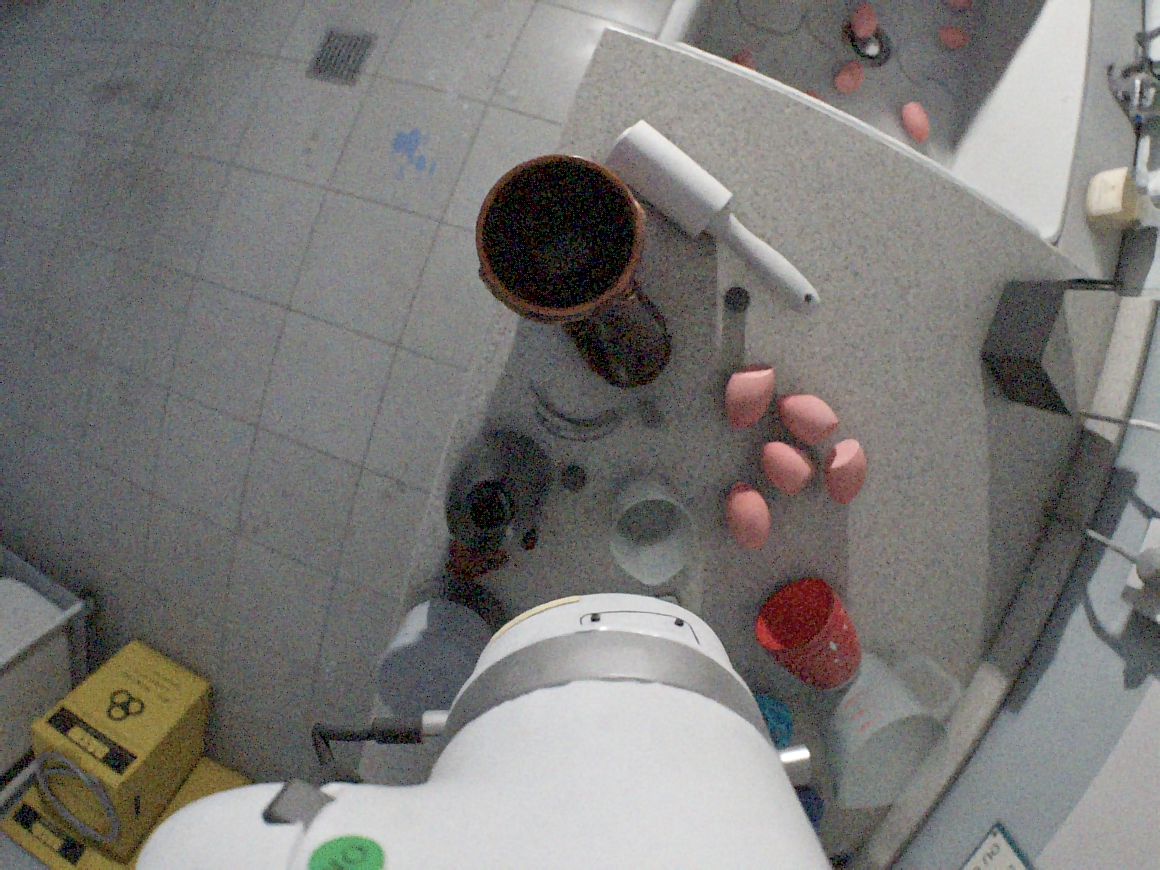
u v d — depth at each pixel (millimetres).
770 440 611
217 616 1600
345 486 1538
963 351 599
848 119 576
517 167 347
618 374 562
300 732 1676
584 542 625
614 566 631
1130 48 550
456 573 607
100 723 1231
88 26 1233
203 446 1507
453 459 607
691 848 74
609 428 605
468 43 1340
